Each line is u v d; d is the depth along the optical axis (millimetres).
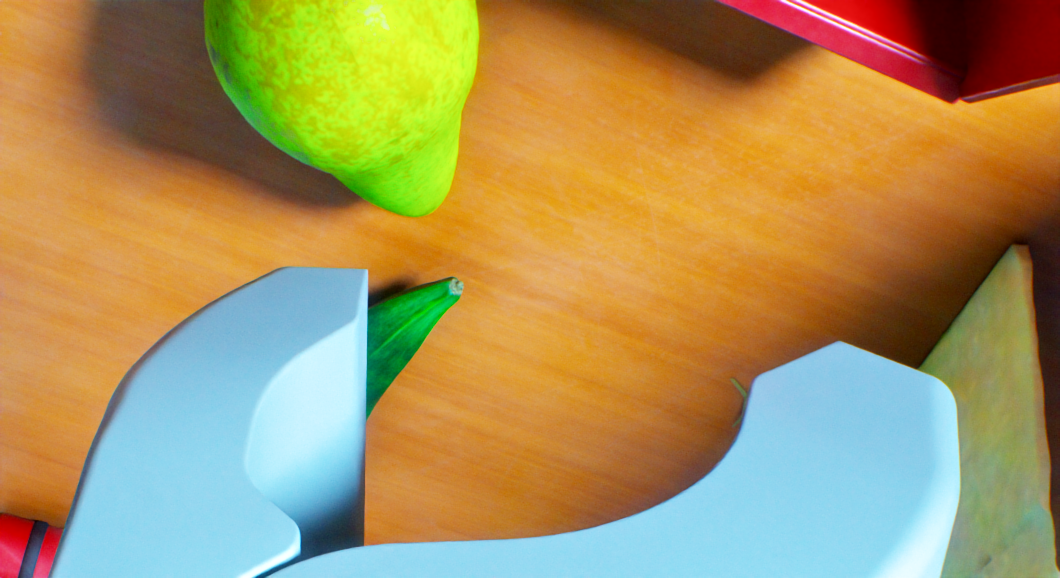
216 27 382
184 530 185
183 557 182
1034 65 350
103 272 521
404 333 498
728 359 522
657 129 449
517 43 431
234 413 203
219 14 379
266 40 371
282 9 366
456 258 498
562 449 569
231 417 202
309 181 479
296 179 479
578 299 507
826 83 431
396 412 562
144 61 449
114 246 510
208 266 513
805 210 467
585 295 505
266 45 371
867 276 486
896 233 471
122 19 439
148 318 536
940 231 468
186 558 181
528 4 421
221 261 511
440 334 527
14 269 524
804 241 477
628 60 432
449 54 379
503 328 522
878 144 445
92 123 470
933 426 216
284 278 246
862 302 495
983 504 455
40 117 470
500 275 502
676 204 471
